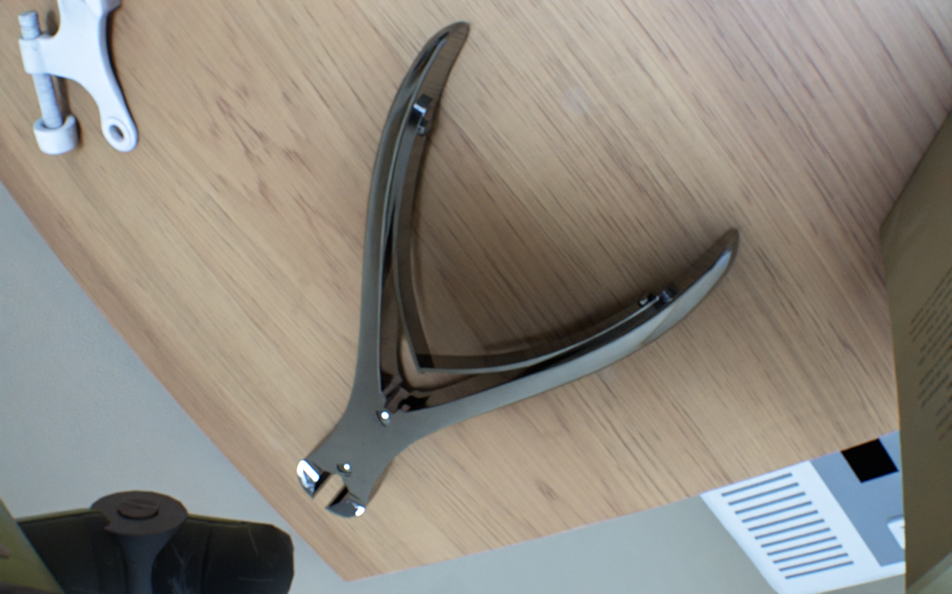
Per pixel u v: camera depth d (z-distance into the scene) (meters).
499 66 0.186
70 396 0.331
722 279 0.175
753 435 0.211
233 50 0.222
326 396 0.294
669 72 0.168
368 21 0.196
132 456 0.341
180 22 0.226
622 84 0.174
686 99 0.169
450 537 0.308
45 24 0.258
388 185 0.197
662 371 0.213
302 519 0.361
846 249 0.170
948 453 0.083
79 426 0.328
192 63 0.233
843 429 0.196
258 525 0.095
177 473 0.354
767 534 0.582
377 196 0.201
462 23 0.174
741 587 0.677
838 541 0.554
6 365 0.314
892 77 0.145
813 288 0.179
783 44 0.153
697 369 0.208
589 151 0.188
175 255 0.292
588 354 0.198
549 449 0.252
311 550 0.388
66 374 0.334
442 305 0.239
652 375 0.216
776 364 0.195
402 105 0.183
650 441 0.230
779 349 0.192
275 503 0.365
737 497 0.578
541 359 0.212
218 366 0.320
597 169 0.189
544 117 0.188
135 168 0.275
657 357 0.212
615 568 0.560
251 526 0.094
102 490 0.322
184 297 0.305
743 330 0.194
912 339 0.113
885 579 0.743
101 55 0.241
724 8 0.154
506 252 0.216
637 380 0.219
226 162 0.250
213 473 0.369
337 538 0.355
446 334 0.245
